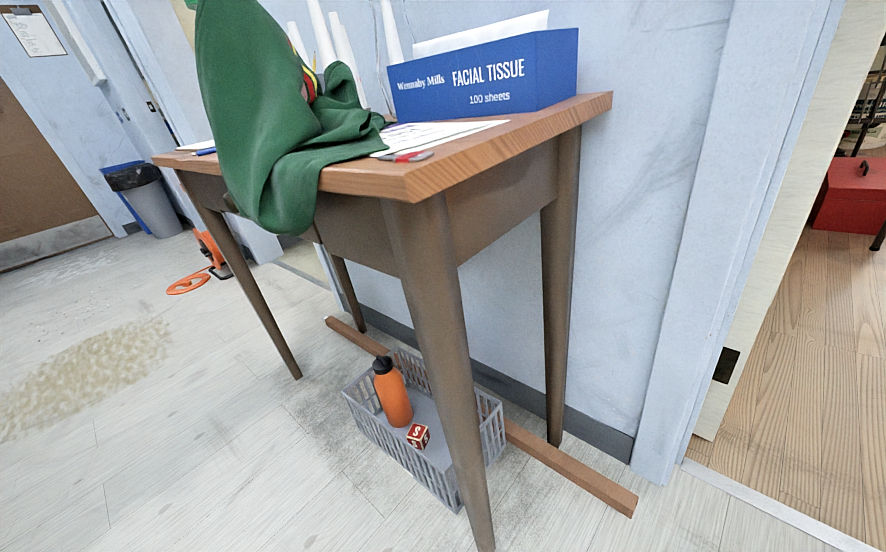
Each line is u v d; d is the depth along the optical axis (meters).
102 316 1.859
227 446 0.995
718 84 0.371
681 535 0.651
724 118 0.381
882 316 1.015
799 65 0.334
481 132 0.324
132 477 0.957
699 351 0.527
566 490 0.750
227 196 0.546
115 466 0.998
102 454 1.044
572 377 0.760
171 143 2.663
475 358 0.991
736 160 0.391
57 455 1.069
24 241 2.884
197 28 0.374
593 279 0.605
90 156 2.974
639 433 0.691
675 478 0.735
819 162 0.459
